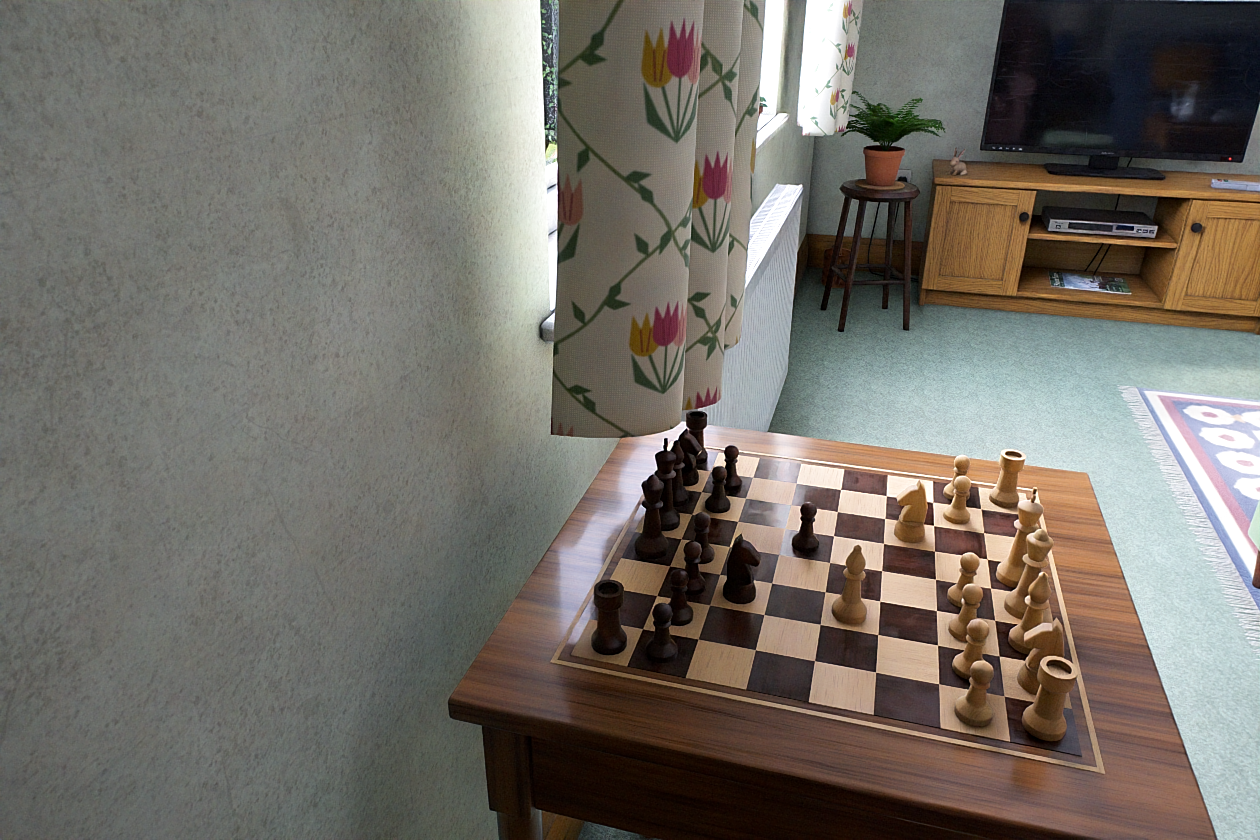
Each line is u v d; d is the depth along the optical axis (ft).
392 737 2.445
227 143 1.566
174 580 1.572
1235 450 7.965
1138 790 1.879
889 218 10.890
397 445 2.273
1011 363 9.848
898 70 11.903
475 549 2.834
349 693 2.196
